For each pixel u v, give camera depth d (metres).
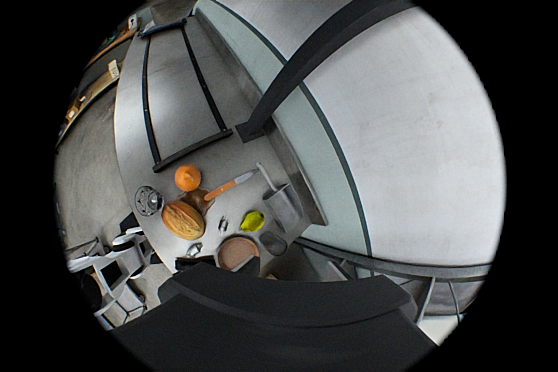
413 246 0.224
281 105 0.391
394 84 0.133
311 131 0.362
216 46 0.395
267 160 0.501
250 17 0.201
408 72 0.094
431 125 0.111
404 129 0.166
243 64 0.392
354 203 0.363
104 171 0.469
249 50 0.323
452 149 0.085
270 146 0.514
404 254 0.256
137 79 0.212
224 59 0.421
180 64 0.324
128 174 0.241
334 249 0.540
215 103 0.415
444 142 0.098
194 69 0.361
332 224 0.495
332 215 0.471
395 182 0.232
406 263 0.253
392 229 0.279
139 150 0.267
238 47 0.343
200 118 0.386
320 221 0.513
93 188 0.352
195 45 0.347
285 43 0.230
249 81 0.401
